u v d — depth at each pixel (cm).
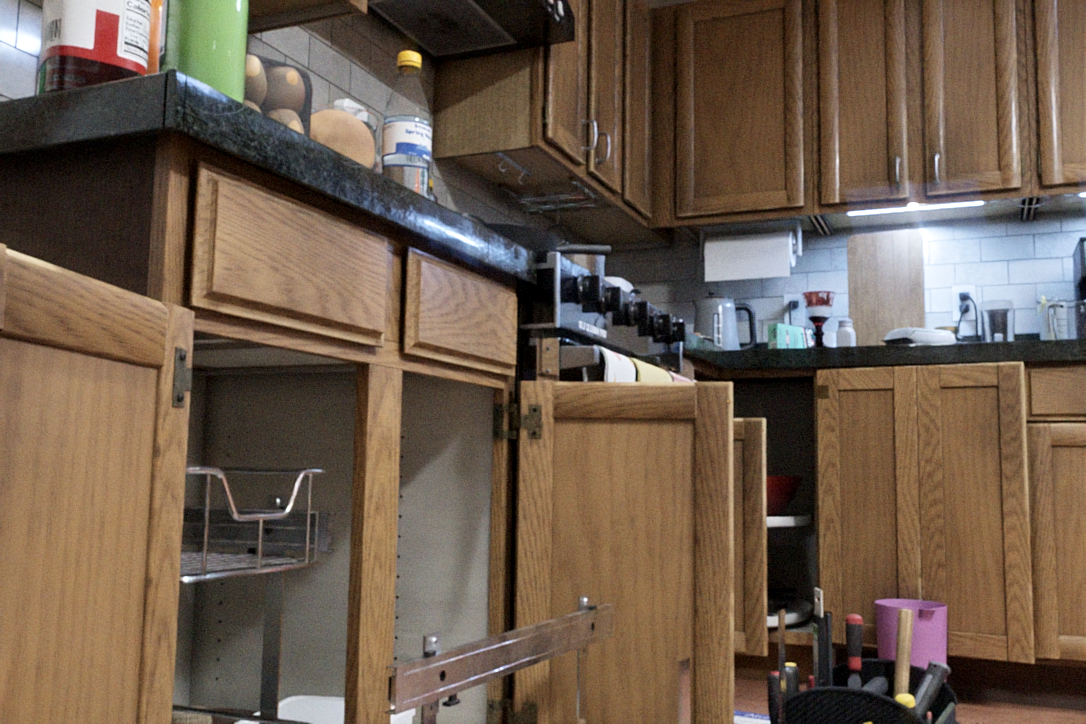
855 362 270.5
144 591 83.9
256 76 112.4
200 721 141.9
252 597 173.4
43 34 98.5
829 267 339.2
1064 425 250.6
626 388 154.9
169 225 92.4
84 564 75.0
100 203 96.5
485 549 157.2
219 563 110.4
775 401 340.5
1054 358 251.9
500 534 154.8
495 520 155.4
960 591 249.0
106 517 78.0
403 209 124.0
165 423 86.2
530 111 253.1
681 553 151.4
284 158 102.7
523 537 154.5
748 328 347.6
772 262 325.8
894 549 258.3
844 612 263.3
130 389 81.5
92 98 92.7
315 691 166.4
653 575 151.6
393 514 126.3
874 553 260.8
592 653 151.6
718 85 328.5
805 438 335.3
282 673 169.3
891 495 260.1
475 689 155.3
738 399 345.5
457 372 143.1
